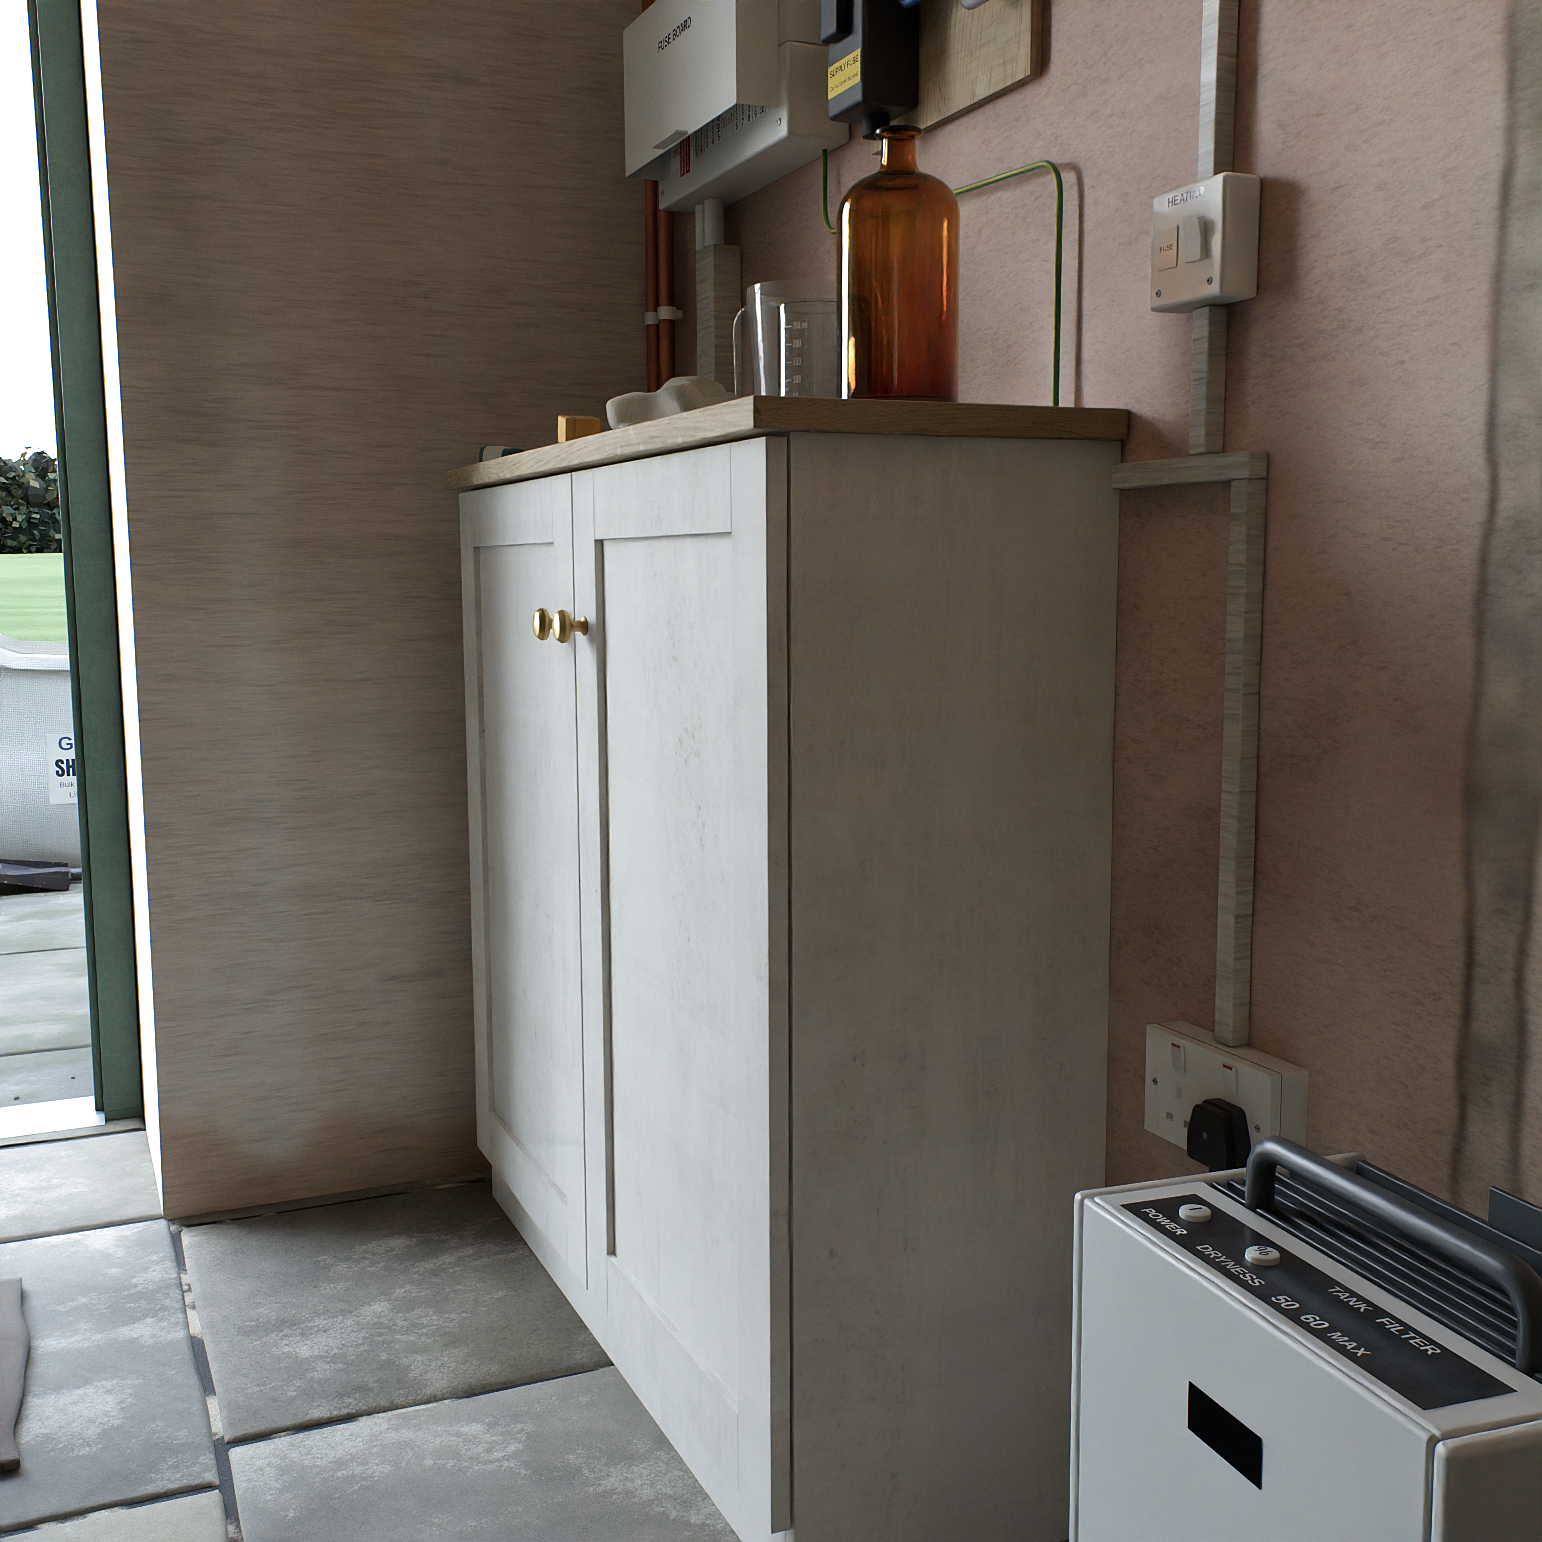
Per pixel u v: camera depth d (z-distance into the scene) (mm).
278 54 2097
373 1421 1680
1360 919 1144
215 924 2186
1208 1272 843
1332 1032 1176
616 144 2281
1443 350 1051
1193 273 1217
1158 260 1251
